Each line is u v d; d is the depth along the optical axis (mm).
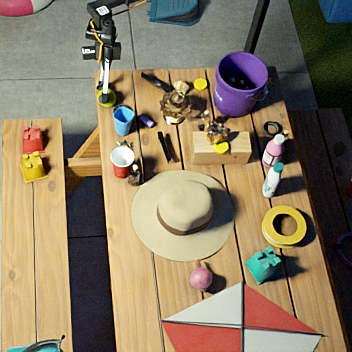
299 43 3843
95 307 2923
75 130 3374
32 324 2409
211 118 2581
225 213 2368
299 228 2342
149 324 2144
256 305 2214
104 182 2387
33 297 2460
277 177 2332
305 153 2920
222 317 2179
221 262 2281
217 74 2471
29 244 2563
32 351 2123
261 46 3799
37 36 3653
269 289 2251
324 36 3894
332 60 3807
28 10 3644
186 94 2626
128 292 2190
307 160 2903
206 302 2200
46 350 2128
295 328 2189
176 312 2174
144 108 2570
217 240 2316
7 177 2697
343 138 2984
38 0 3645
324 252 2701
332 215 2777
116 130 2479
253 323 2182
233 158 2450
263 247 2327
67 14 3757
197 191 2275
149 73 2658
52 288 2485
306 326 2197
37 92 3465
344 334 2543
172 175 2426
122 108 2444
